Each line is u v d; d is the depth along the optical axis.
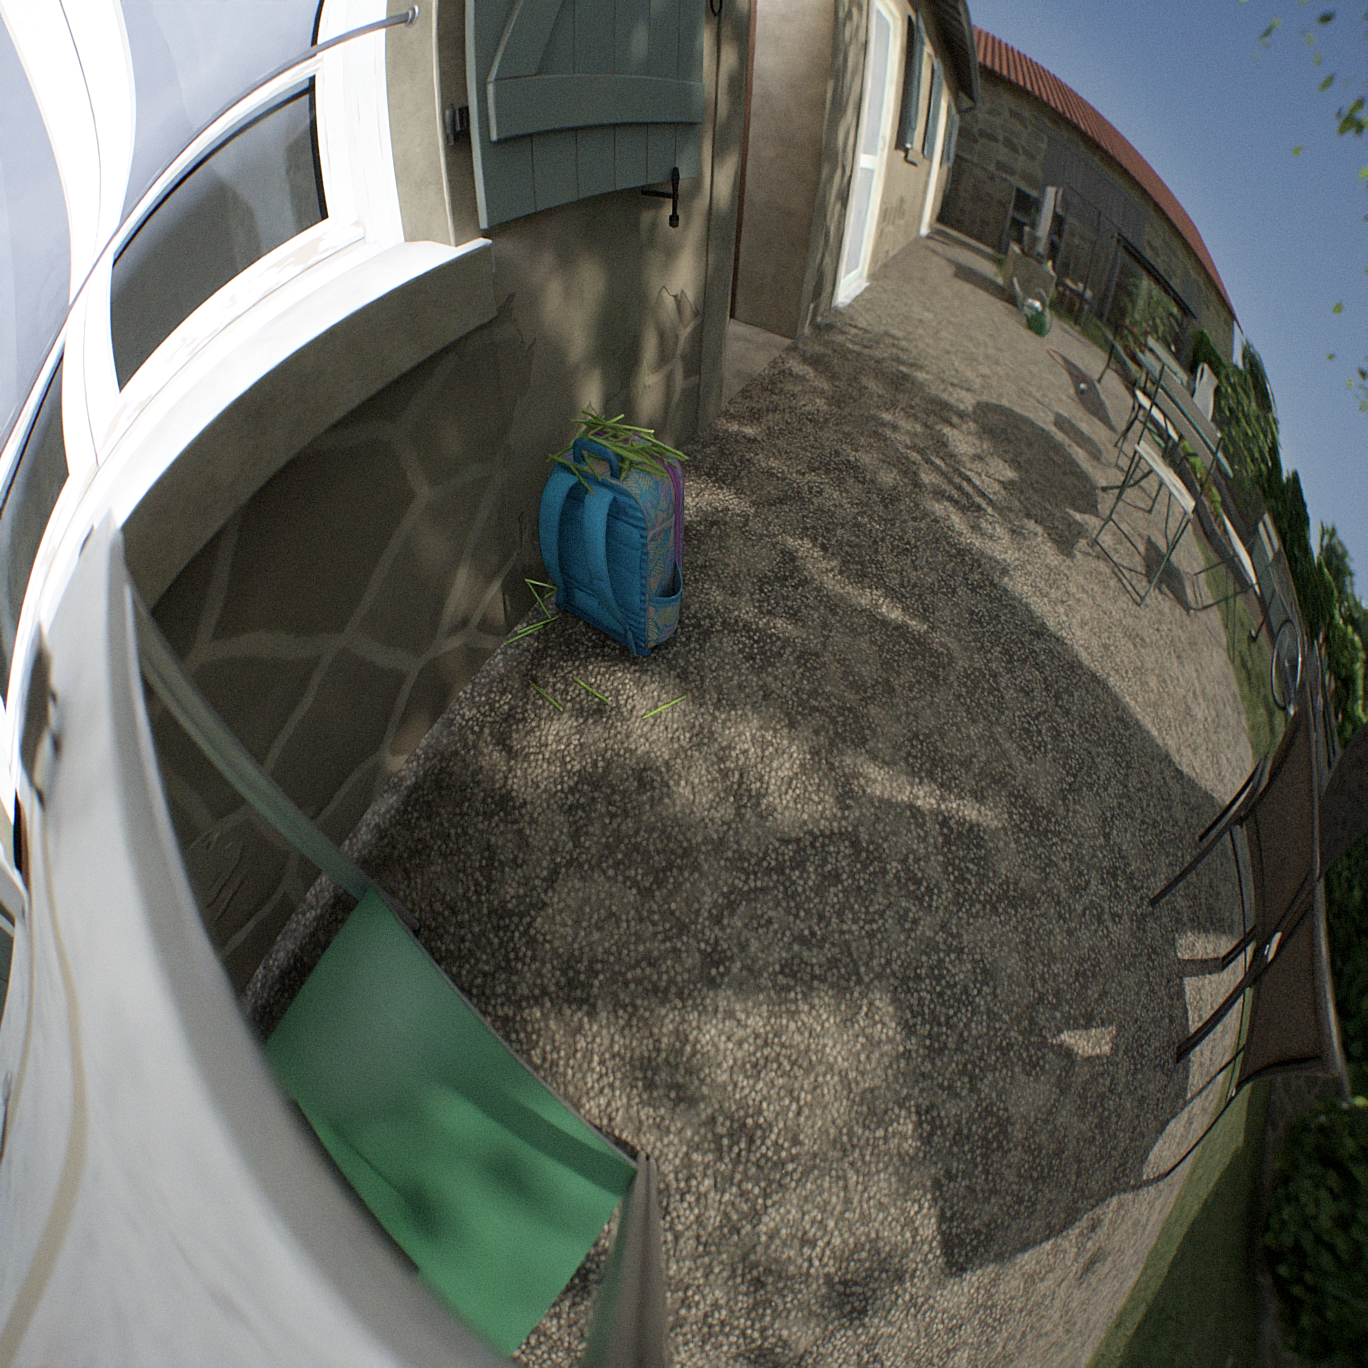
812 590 1.369
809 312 2.457
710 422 1.846
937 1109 0.691
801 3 1.218
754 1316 0.515
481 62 0.455
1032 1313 0.315
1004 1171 0.594
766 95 1.646
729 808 1.023
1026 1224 0.506
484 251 0.676
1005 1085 0.692
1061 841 0.962
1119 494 1.597
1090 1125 0.584
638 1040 0.782
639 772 1.062
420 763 1.049
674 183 0.925
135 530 0.336
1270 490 2.028
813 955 0.863
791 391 2.042
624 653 1.230
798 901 0.920
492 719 1.118
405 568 0.867
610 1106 0.720
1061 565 1.534
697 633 1.271
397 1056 0.552
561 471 0.952
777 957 0.863
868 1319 0.480
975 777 1.063
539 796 1.023
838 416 1.946
